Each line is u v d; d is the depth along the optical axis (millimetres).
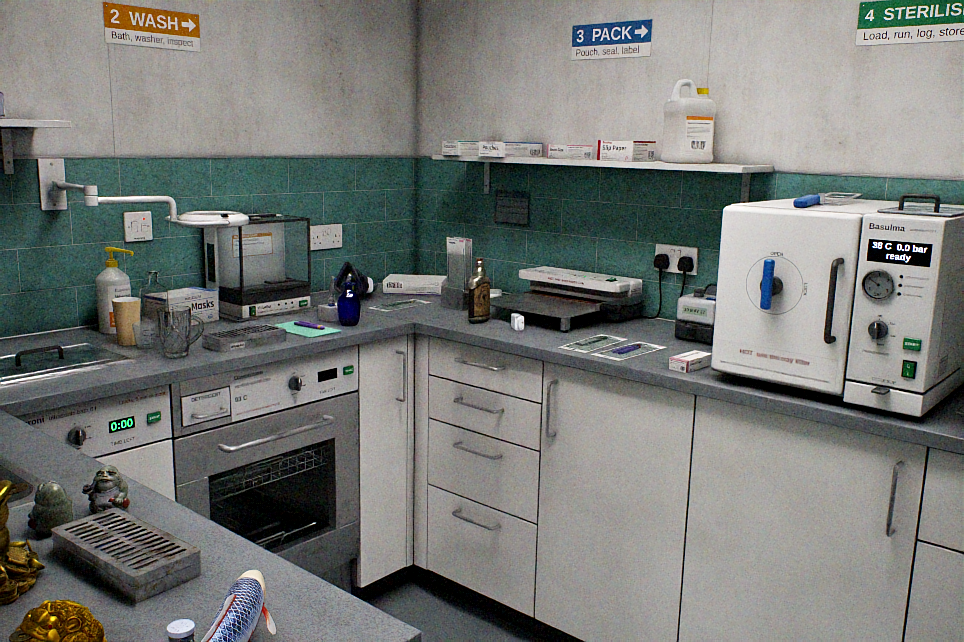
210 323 2614
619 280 2764
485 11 3122
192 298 2569
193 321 2583
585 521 2389
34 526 1224
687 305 2496
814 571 1979
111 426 2013
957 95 2186
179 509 1320
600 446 2321
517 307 2695
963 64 2168
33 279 2405
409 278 3208
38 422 1886
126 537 1151
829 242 1865
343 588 2713
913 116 2259
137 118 2568
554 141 3005
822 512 1948
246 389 2281
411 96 3380
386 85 3275
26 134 2343
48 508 1216
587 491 2371
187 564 1106
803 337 1931
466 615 2768
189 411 2160
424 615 2763
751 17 2499
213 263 2728
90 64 2443
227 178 2816
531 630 2674
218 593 1081
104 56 2469
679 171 2705
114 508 1239
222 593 1081
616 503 2313
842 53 2351
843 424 1869
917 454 1798
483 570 2675
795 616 2024
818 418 1903
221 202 2812
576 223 2984
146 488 1395
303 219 2780
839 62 2359
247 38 2803
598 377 2294
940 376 1879
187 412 2156
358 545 2679
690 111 2479
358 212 3255
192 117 2700
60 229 2440
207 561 1161
